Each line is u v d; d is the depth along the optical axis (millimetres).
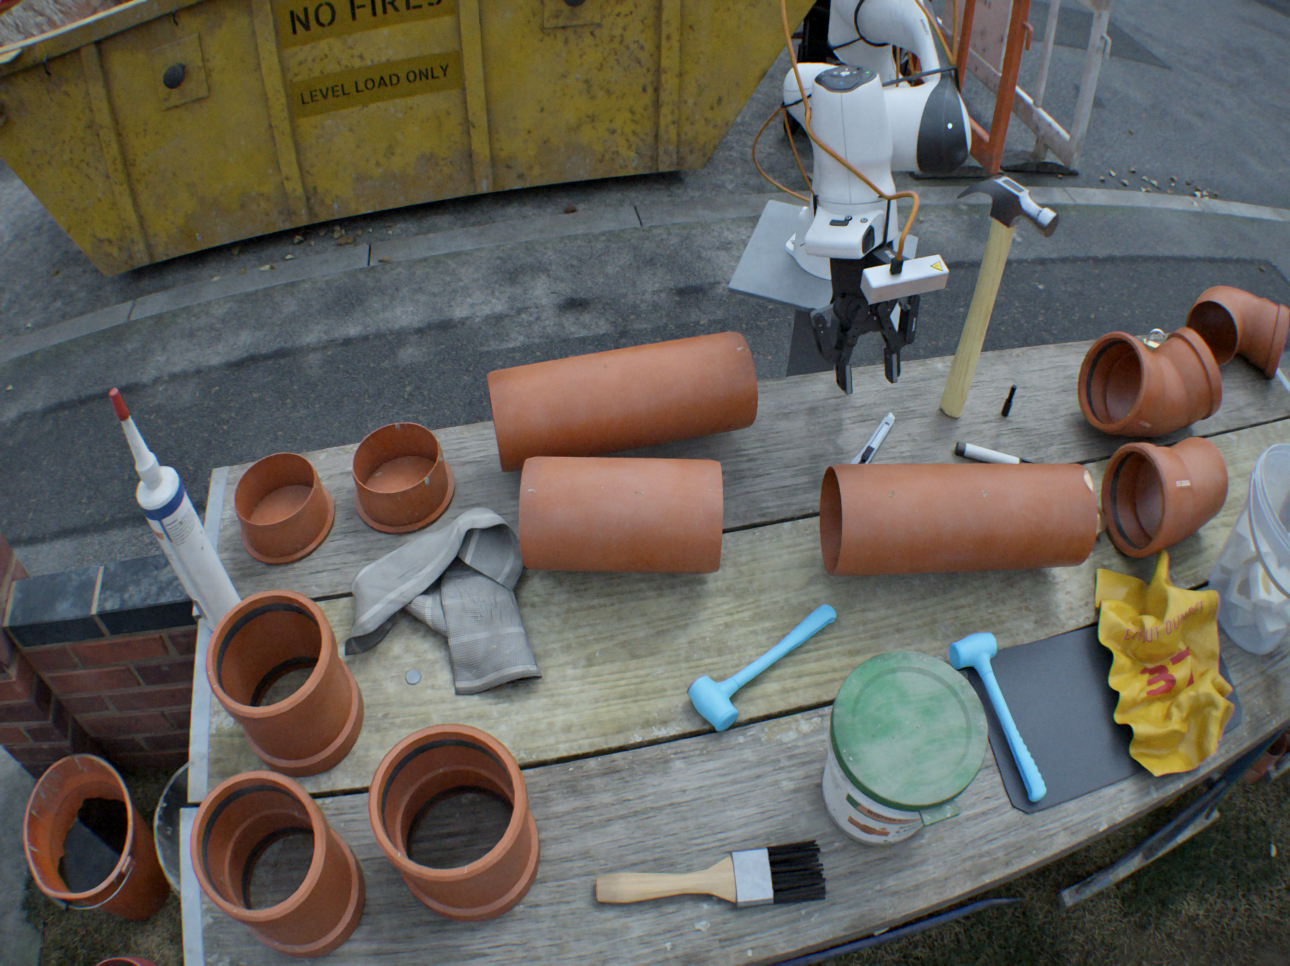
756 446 1071
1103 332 2540
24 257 2886
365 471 1009
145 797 1495
